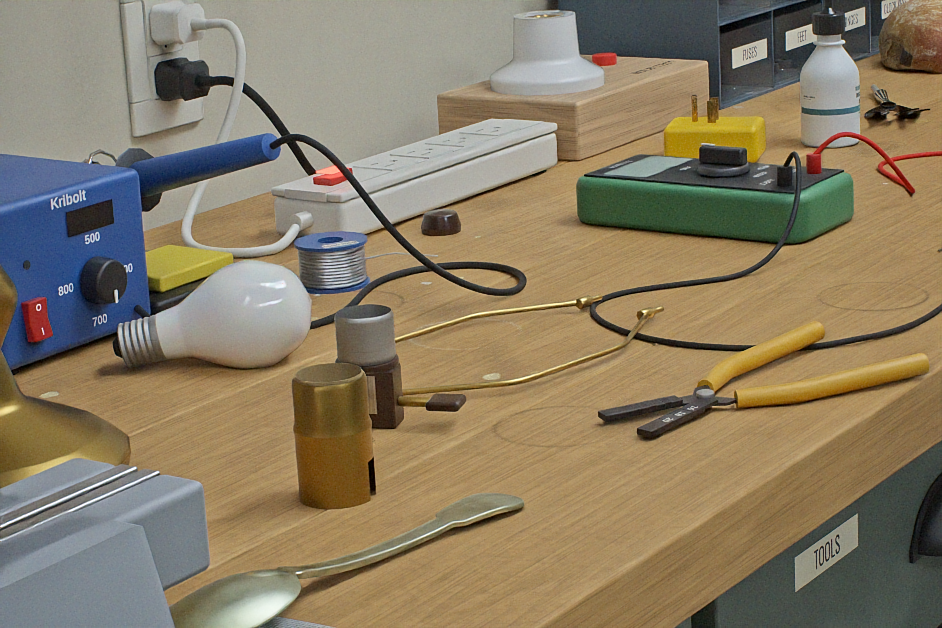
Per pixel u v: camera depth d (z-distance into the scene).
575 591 0.893
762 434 1.066
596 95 1.719
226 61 1.632
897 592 1.227
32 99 1.481
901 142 1.708
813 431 1.066
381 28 1.776
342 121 1.748
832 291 1.306
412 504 1.000
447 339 1.254
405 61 1.806
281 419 1.130
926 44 1.978
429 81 1.835
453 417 1.118
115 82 1.542
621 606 0.913
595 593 0.895
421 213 1.550
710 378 1.122
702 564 0.966
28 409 1.058
